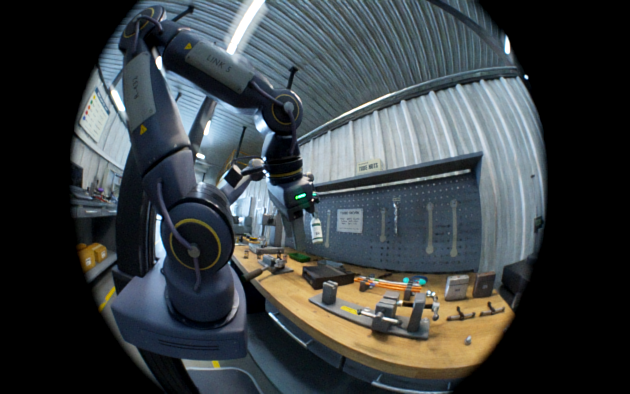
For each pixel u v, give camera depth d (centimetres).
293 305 37.5
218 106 406.0
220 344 11.2
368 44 200.8
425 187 63.6
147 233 18.5
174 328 7.7
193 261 12.0
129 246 12.1
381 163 78.2
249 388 21.0
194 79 11.7
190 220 11.8
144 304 6.9
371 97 345.5
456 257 40.3
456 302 19.1
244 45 214.9
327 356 23.4
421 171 59.2
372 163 79.5
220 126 522.0
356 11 137.1
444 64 158.4
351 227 95.1
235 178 19.4
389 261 69.5
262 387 30.7
